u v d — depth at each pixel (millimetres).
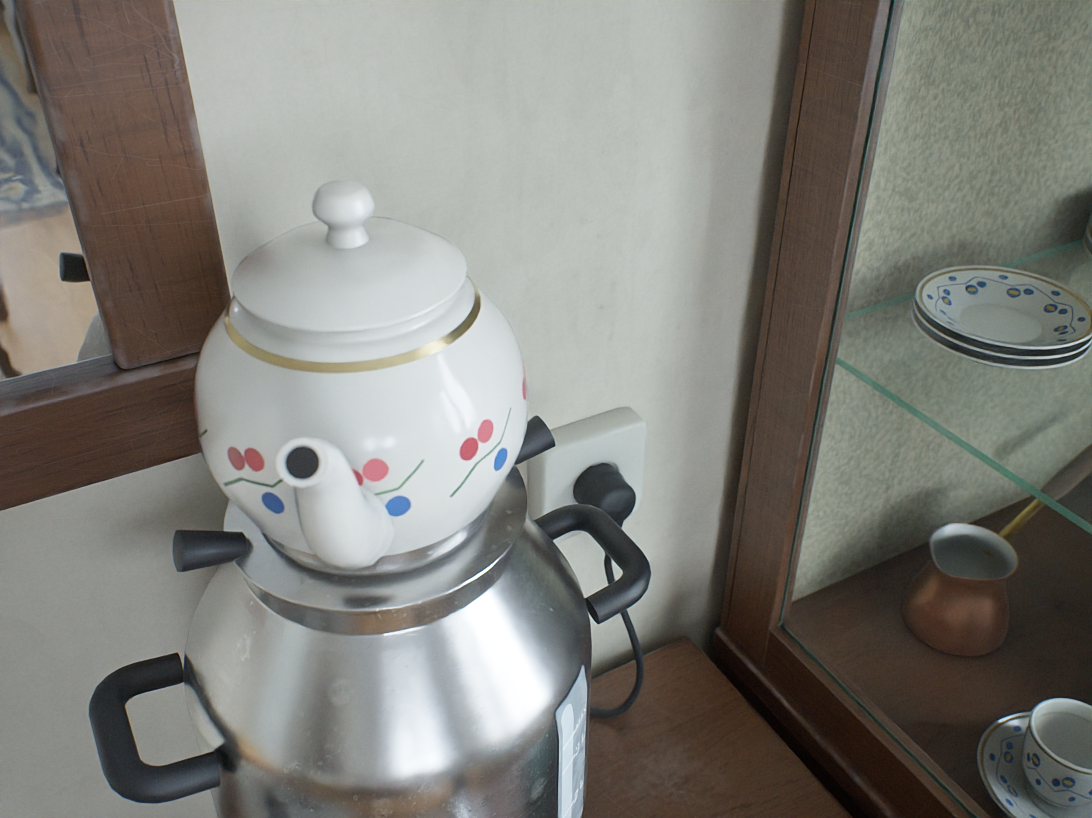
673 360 743
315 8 500
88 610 606
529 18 557
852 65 593
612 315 693
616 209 650
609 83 602
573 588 504
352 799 429
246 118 510
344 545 355
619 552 548
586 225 645
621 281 682
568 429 716
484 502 419
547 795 484
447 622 432
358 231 387
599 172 630
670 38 607
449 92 556
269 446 374
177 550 426
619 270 676
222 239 534
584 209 638
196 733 470
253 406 374
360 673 424
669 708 823
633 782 768
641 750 791
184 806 723
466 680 435
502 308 645
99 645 622
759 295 754
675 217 677
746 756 787
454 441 384
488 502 427
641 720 814
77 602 599
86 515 574
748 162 685
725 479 842
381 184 563
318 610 413
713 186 680
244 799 454
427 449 378
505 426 404
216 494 609
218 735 448
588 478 715
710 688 840
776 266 699
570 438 707
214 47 487
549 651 465
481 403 390
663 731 805
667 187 662
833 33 599
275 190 535
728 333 757
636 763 782
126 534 593
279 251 391
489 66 560
